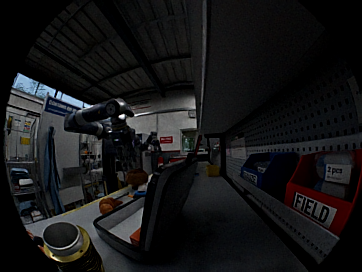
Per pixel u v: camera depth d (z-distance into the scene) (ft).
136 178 1.899
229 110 1.271
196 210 1.183
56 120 2.259
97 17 1.625
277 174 0.565
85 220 0.636
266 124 0.999
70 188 2.720
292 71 0.389
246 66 0.489
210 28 0.273
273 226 0.826
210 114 1.434
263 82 0.614
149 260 0.412
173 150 10.896
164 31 4.370
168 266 0.377
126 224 0.758
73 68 3.778
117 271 0.231
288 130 0.655
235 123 1.945
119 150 1.210
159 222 0.374
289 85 0.534
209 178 2.737
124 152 1.211
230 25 0.239
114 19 2.002
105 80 7.554
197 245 0.592
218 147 3.402
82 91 8.284
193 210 1.188
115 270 0.233
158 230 0.377
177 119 11.110
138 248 0.381
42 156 1.542
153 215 0.356
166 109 11.349
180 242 0.636
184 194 0.736
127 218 0.865
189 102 11.116
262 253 0.344
